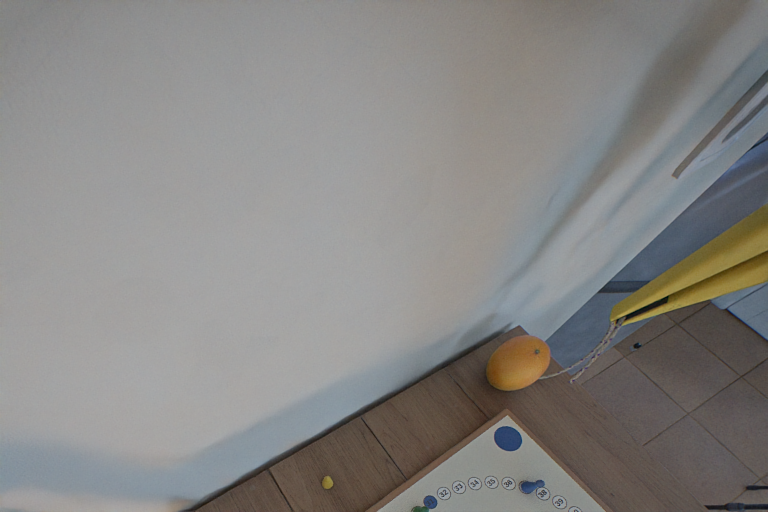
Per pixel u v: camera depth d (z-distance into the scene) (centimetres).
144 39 7.6
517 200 21.1
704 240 54.7
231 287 14.9
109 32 7.3
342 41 9.6
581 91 16.2
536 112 15.8
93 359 14.2
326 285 18.2
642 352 130.7
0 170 8.2
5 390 13.2
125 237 10.9
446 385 41.3
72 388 14.9
